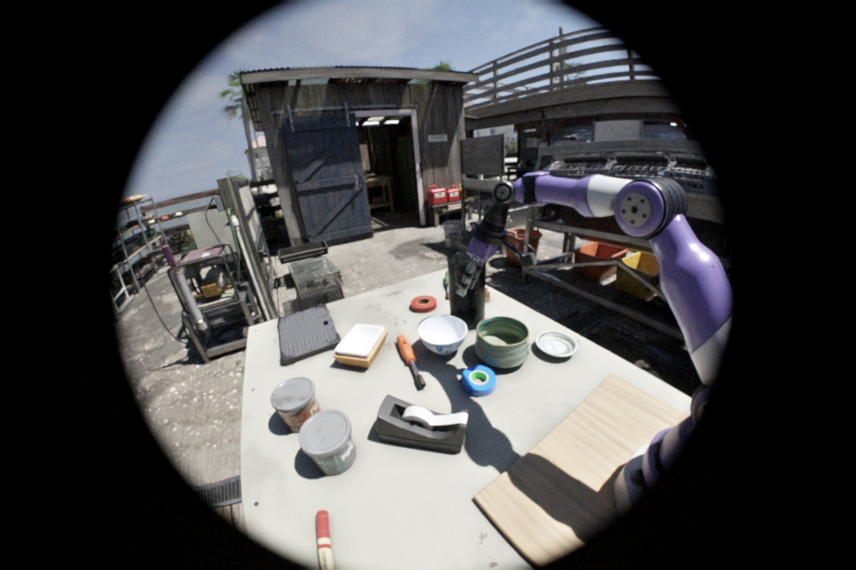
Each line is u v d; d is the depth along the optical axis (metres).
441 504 0.361
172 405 1.586
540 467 0.383
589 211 0.335
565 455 0.394
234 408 1.583
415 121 4.656
